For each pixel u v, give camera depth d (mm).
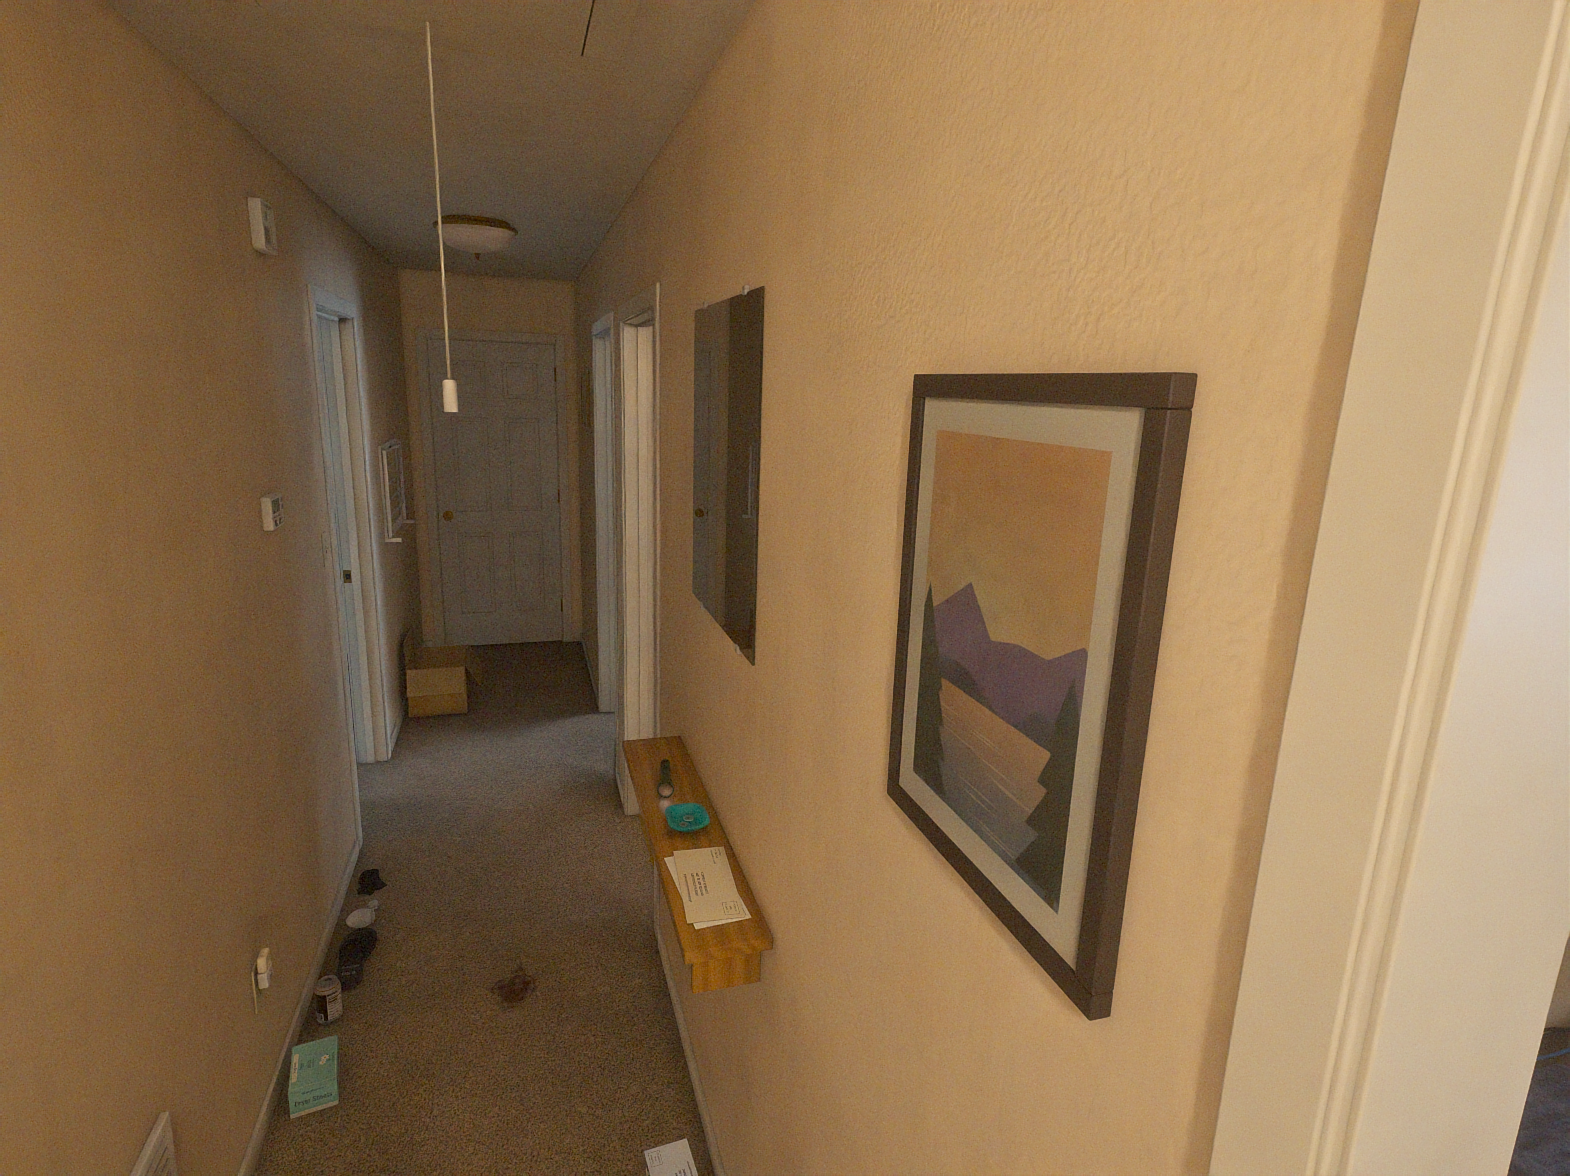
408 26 1514
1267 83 470
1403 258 388
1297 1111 459
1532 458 368
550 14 1439
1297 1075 458
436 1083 2258
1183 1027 556
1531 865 433
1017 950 742
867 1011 1083
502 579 5798
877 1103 1063
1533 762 415
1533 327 352
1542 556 384
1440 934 424
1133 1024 602
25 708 1172
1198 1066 545
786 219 1281
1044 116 662
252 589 2156
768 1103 1569
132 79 1598
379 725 4052
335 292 3327
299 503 2647
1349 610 418
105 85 1489
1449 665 387
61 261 1314
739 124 1516
